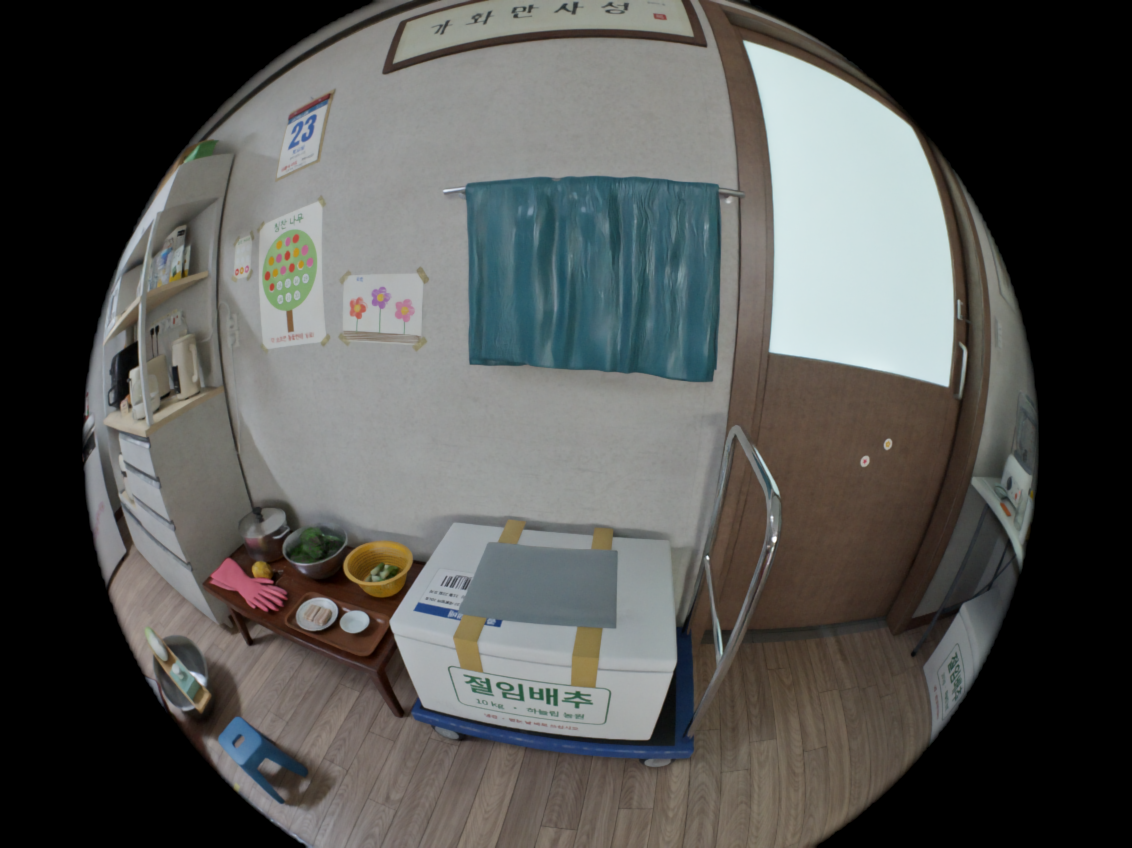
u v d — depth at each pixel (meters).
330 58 0.674
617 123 0.752
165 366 1.088
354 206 0.911
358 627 0.967
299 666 1.104
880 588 1.195
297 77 0.699
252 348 1.125
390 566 1.153
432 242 0.927
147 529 1.037
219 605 1.109
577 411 1.029
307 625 0.932
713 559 1.107
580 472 1.087
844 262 0.873
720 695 1.095
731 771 0.814
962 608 0.760
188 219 0.890
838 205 0.812
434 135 0.814
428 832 0.628
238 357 1.149
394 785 0.765
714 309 0.820
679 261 0.806
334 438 1.185
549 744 0.830
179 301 1.076
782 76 0.662
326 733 0.877
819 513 1.134
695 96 0.684
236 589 0.970
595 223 0.786
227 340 1.094
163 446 0.881
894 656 1.028
